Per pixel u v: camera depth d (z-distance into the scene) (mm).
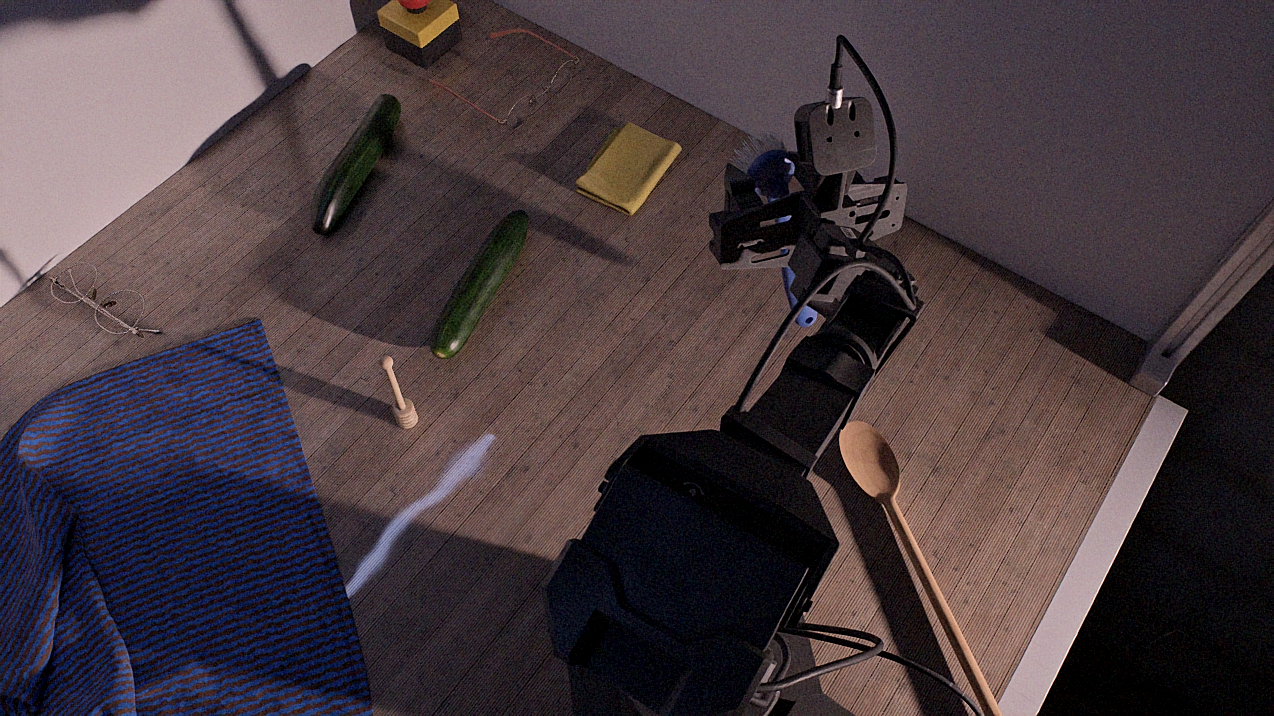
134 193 1065
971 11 845
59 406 934
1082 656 1695
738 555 401
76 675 804
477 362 970
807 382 537
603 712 789
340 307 1003
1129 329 989
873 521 885
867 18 916
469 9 1241
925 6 869
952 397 952
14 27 864
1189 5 731
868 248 639
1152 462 920
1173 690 1649
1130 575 1498
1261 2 699
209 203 1074
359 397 949
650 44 1124
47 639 812
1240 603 1382
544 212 1070
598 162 1092
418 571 859
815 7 944
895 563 864
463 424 934
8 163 926
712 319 998
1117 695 1661
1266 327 1038
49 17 885
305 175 1096
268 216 1065
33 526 856
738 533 403
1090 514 889
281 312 1000
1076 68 823
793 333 989
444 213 1068
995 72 873
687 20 1061
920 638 830
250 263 1032
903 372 966
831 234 666
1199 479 1260
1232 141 785
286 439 922
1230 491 1240
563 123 1139
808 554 430
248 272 1026
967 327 994
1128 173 863
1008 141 917
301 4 1119
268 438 923
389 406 944
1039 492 900
